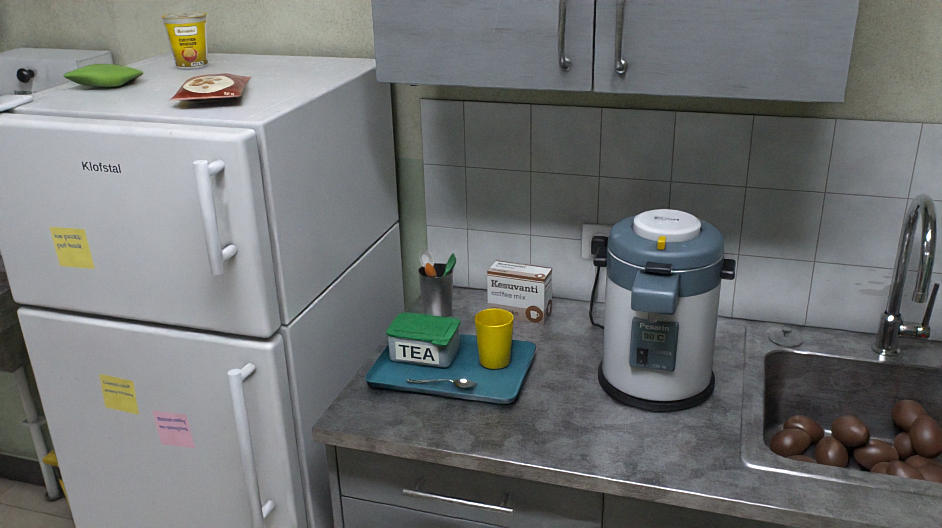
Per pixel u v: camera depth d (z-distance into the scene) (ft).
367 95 5.760
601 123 5.872
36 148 4.786
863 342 5.776
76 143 4.687
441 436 4.939
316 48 6.305
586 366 5.601
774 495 4.400
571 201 6.166
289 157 4.842
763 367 5.521
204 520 5.617
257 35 6.407
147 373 5.232
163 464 5.519
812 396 5.767
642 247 4.803
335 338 5.666
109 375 5.339
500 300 6.193
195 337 5.002
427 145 6.330
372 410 5.200
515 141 6.111
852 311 5.870
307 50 6.333
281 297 4.954
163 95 5.176
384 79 5.164
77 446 5.703
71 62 6.499
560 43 4.616
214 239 4.429
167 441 5.417
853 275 5.770
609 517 4.820
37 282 5.203
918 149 5.335
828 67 4.400
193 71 5.821
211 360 5.030
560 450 4.790
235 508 5.480
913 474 4.939
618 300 5.009
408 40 5.020
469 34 4.896
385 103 6.063
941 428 5.578
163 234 4.759
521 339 5.950
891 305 5.519
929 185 5.400
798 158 5.573
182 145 4.481
